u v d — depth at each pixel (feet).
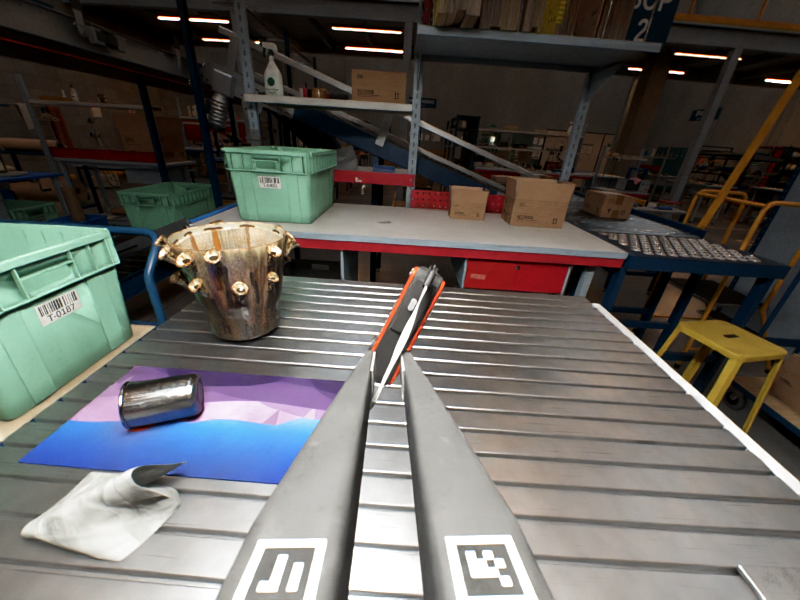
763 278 5.138
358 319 3.069
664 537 1.460
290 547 0.188
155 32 28.252
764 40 20.586
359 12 20.452
